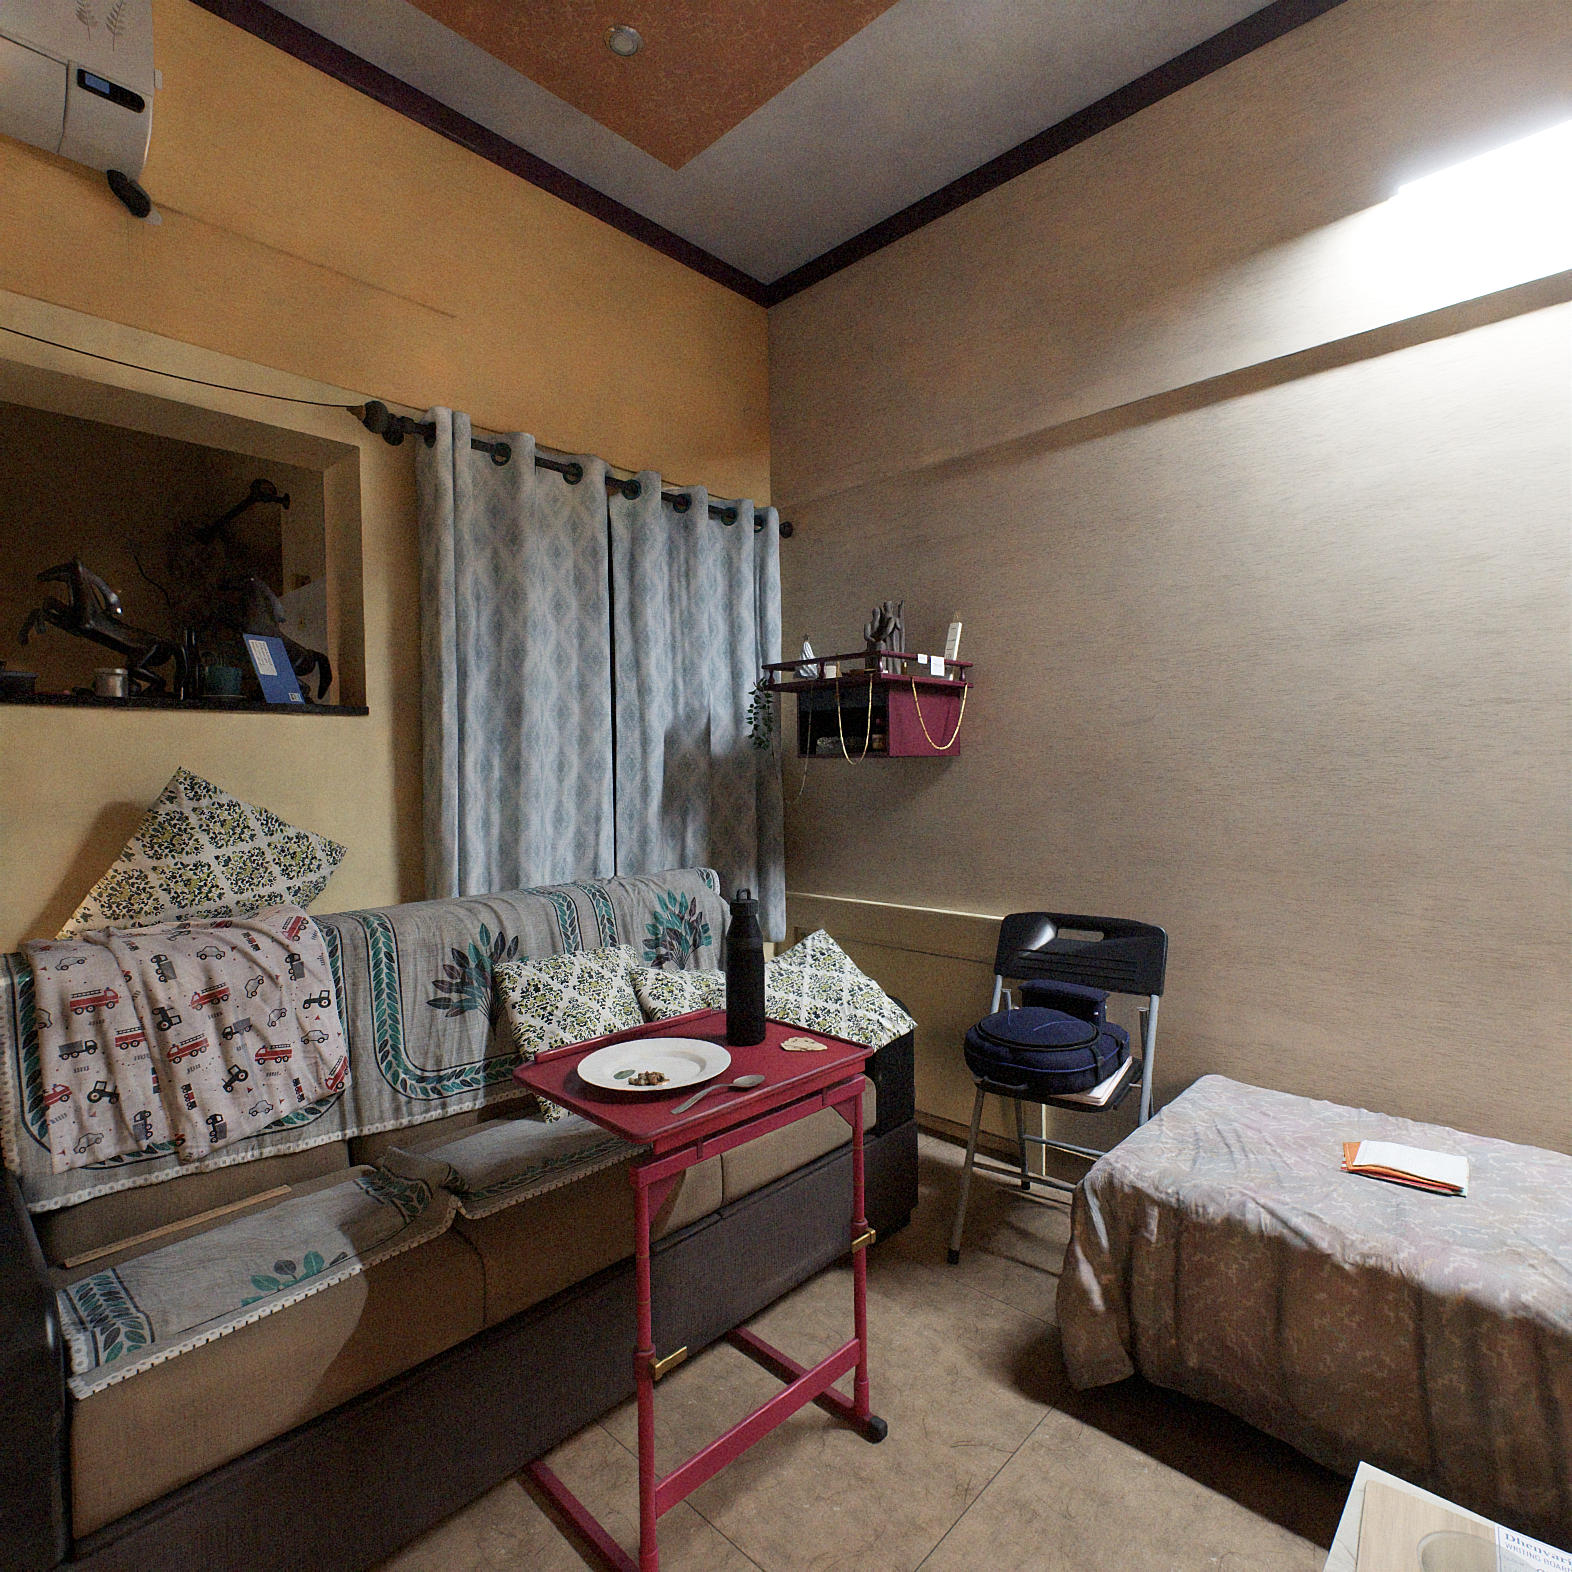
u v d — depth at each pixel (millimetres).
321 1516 1184
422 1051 1805
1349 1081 1956
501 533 2302
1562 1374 1183
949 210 2586
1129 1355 1715
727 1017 1575
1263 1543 1299
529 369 2438
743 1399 1612
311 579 2744
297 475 2808
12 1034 1387
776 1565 1276
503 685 2312
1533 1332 1209
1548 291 1691
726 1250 1731
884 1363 1703
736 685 2899
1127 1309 1620
